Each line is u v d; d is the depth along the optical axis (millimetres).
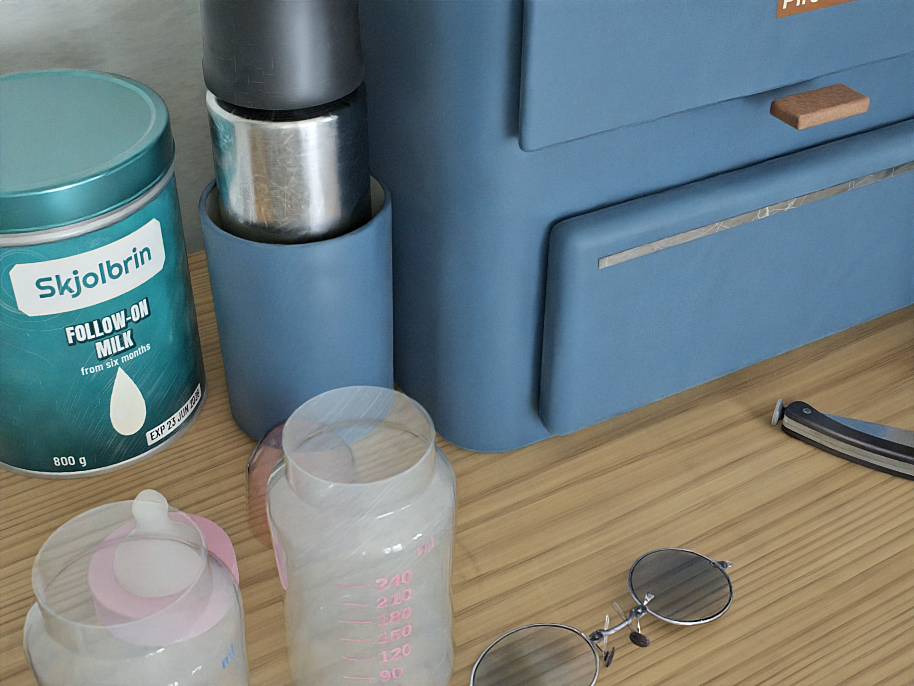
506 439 555
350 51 466
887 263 592
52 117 512
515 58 435
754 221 523
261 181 479
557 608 490
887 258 590
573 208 491
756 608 490
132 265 505
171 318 540
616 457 564
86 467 547
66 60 624
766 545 519
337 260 497
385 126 507
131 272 506
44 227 470
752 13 463
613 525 528
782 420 586
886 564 510
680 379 559
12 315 493
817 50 492
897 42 514
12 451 543
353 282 509
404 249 532
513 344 521
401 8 457
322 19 447
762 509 537
